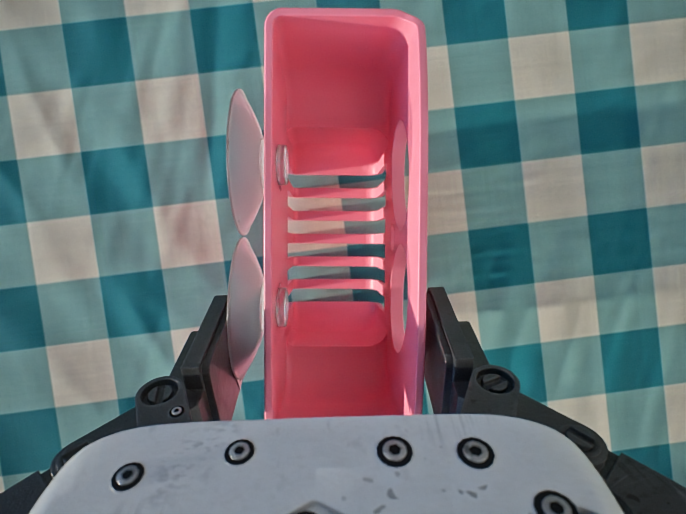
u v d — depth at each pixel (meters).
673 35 0.244
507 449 0.077
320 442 0.079
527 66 0.242
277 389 0.160
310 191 0.239
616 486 0.093
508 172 0.244
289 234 0.211
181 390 0.114
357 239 0.241
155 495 0.072
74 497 0.073
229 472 0.075
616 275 0.248
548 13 0.242
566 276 0.247
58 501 0.073
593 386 0.250
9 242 0.237
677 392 0.252
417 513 0.067
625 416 0.251
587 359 0.250
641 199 0.247
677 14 0.244
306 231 0.242
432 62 0.241
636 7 0.243
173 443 0.081
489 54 0.241
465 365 0.118
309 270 0.243
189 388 0.121
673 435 0.253
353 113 0.193
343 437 0.080
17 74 0.234
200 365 0.119
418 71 0.132
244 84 0.238
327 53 0.165
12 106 0.235
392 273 0.183
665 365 0.251
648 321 0.250
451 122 0.242
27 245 0.238
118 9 0.235
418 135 0.131
